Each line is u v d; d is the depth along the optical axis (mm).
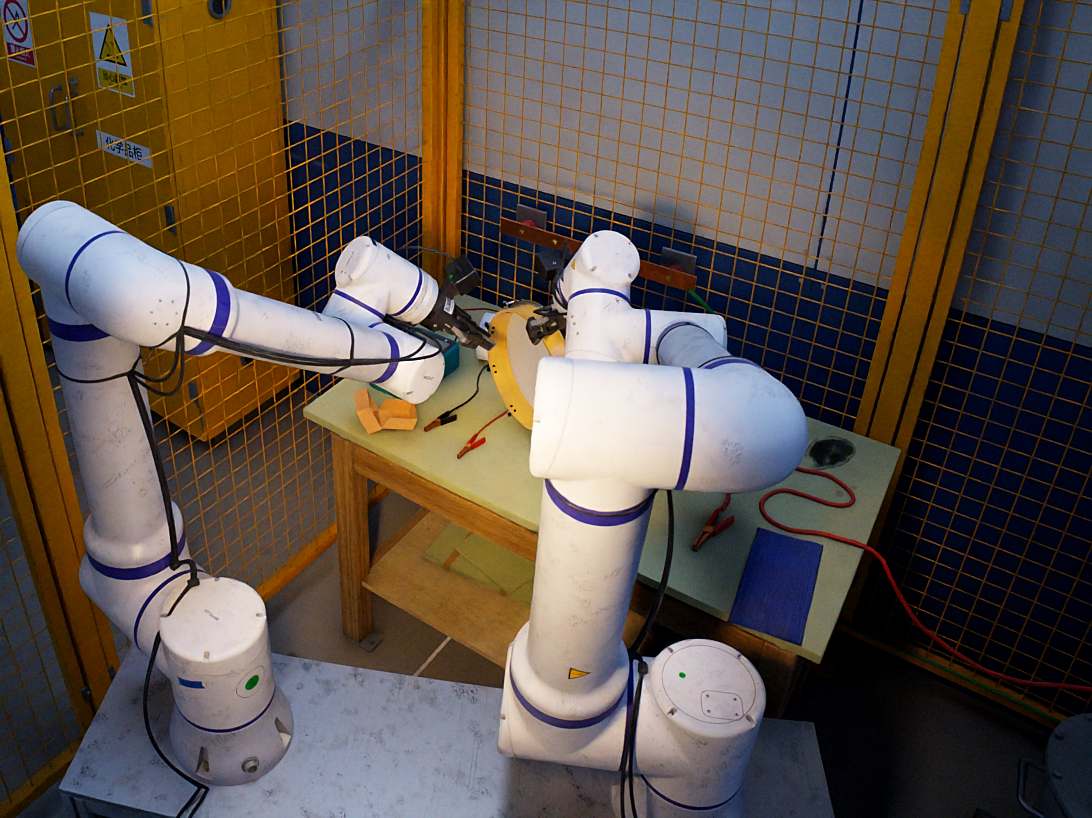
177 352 1118
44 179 2997
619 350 1400
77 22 2583
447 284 1699
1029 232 1645
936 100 1598
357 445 1986
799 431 828
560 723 1109
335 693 1470
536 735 1154
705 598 1464
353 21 2562
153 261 1100
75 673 1753
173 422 2979
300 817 1268
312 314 1346
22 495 1558
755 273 1954
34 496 1576
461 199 2429
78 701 1777
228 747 1302
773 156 1851
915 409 1797
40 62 2781
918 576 2004
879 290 1873
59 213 1197
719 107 1981
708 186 2056
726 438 820
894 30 1621
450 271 1707
